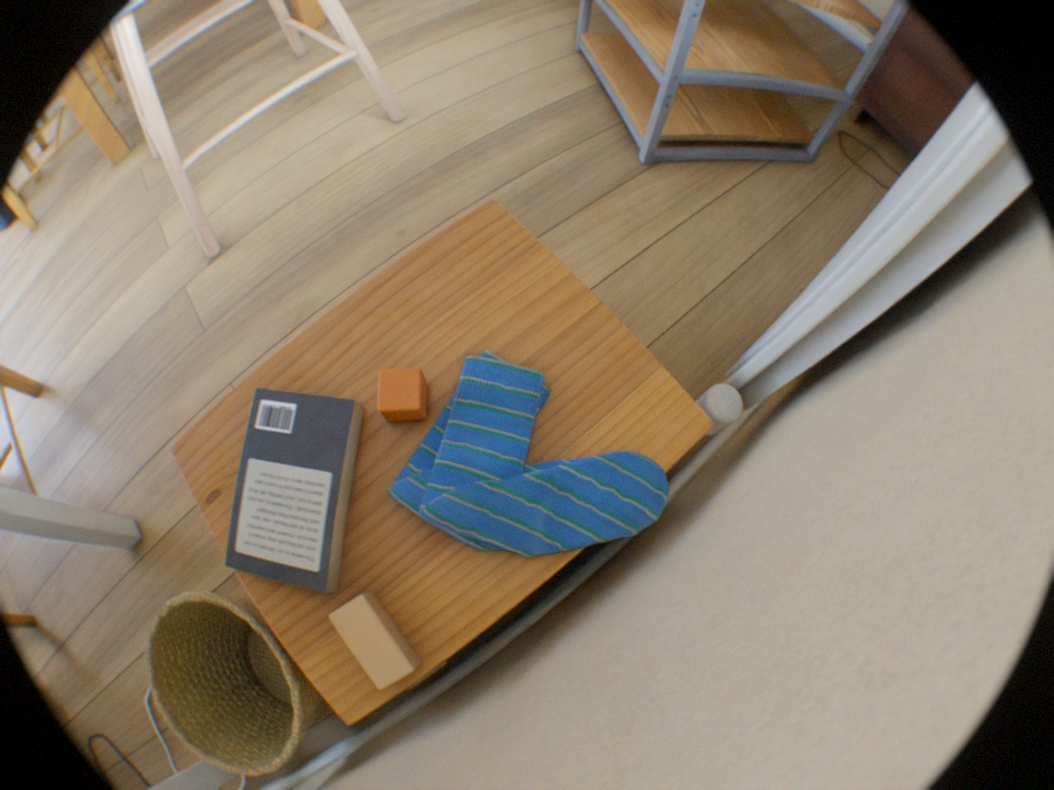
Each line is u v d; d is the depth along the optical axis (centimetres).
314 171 93.7
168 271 86.5
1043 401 9.6
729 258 89.6
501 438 46.1
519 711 31.5
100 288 85.5
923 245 25.5
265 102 72.9
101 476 73.4
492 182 92.8
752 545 27.6
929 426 18.0
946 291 28.4
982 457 12.0
